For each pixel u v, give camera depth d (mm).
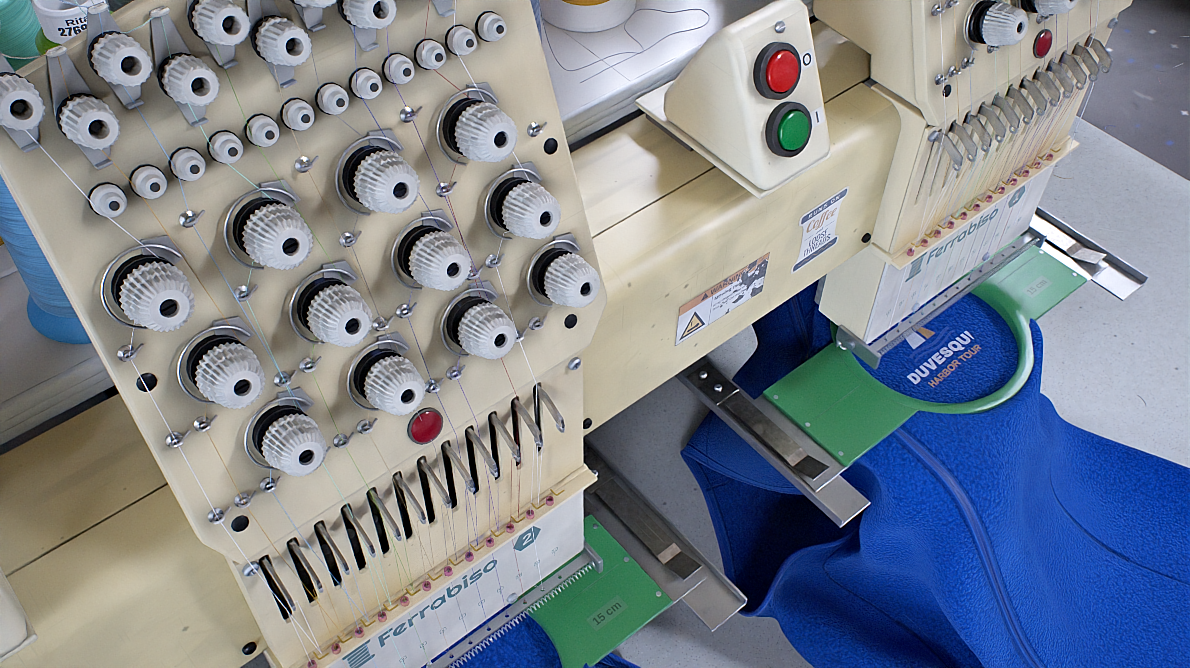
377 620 646
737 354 1312
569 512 740
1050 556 1069
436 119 511
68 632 521
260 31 442
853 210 791
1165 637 1083
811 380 951
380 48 484
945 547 927
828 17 767
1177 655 1072
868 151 751
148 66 408
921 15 692
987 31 708
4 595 482
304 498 537
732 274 731
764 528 1159
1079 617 1078
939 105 729
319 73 471
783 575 1045
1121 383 1288
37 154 417
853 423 922
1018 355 980
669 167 715
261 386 470
